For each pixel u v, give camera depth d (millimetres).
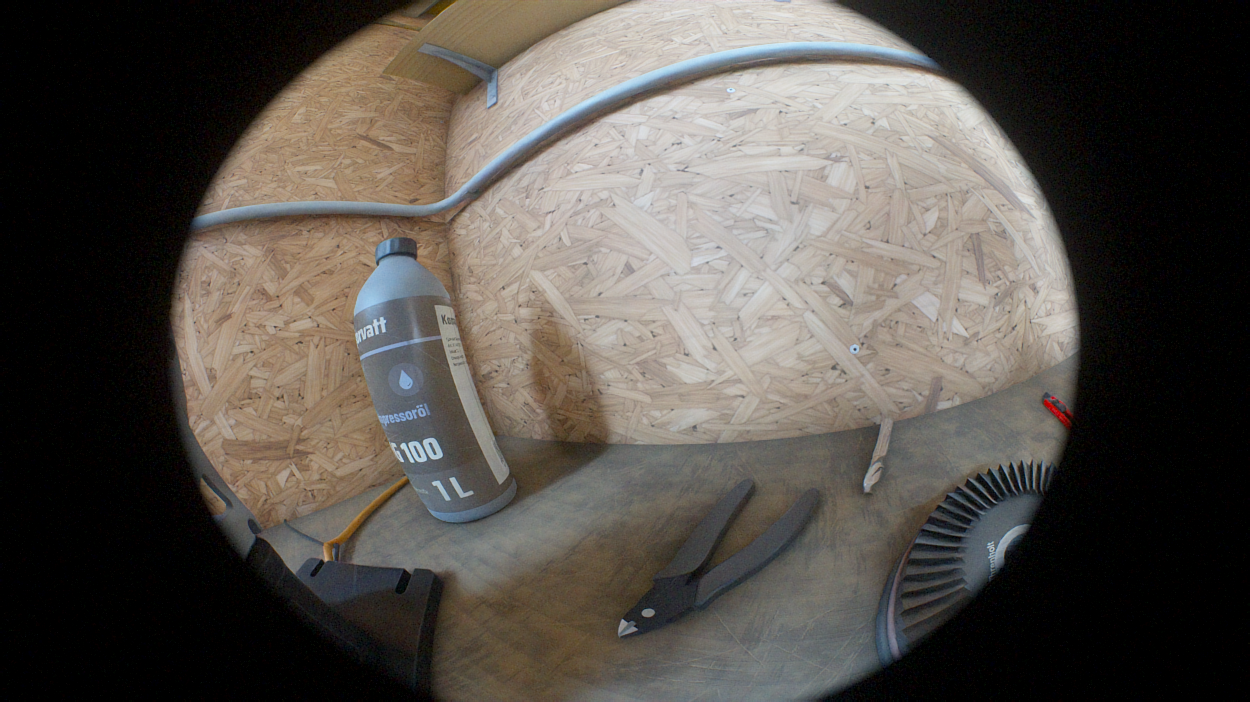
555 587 88
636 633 53
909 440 117
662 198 206
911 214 113
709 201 190
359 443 210
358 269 239
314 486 139
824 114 117
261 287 117
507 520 155
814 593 51
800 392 188
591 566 103
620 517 147
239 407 81
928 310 125
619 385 263
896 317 141
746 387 208
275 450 111
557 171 247
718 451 209
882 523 69
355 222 227
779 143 148
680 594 71
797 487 129
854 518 83
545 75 221
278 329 143
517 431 358
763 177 165
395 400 140
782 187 160
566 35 180
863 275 149
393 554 98
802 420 190
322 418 178
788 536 86
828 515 95
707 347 218
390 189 266
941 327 120
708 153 178
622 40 157
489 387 367
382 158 239
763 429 207
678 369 233
